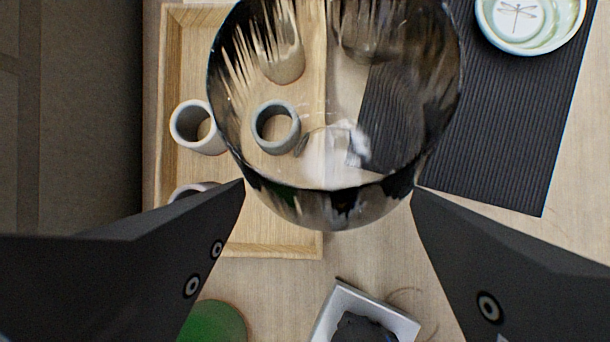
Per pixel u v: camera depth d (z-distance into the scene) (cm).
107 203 20.9
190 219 6.8
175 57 21.7
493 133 21.4
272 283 22.3
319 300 22.1
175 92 21.8
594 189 21.3
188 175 22.3
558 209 21.4
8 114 14.2
